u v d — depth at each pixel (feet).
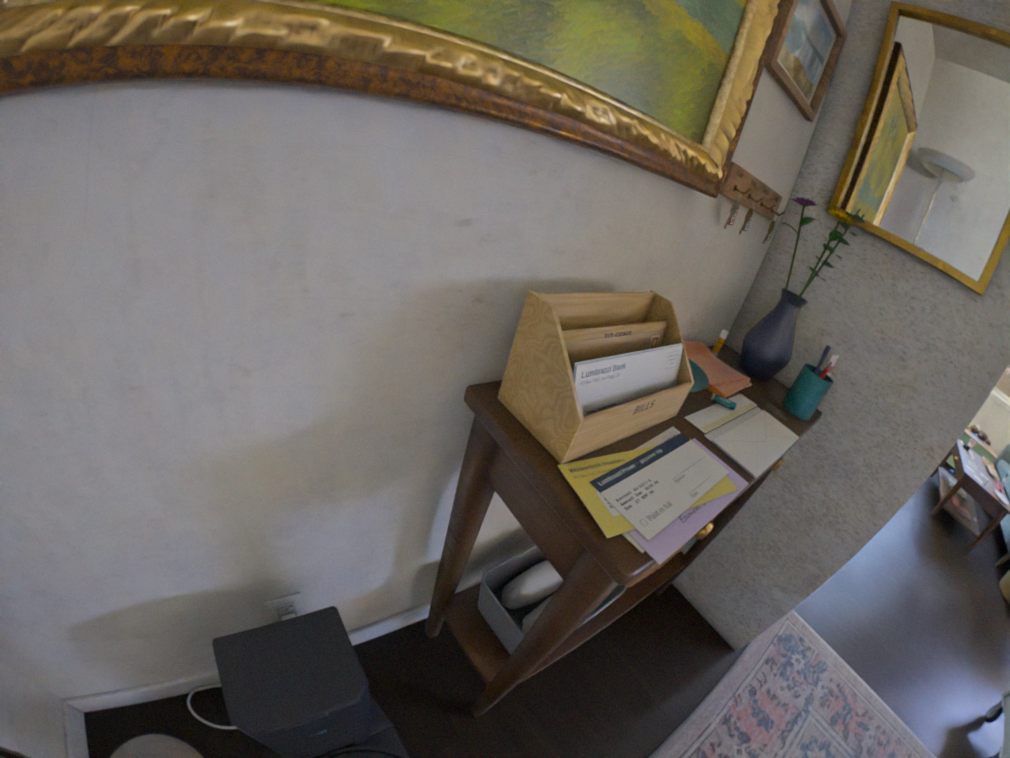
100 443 1.037
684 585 3.969
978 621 3.708
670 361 1.851
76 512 1.073
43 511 0.975
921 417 2.046
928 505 6.656
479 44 0.939
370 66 0.828
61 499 1.011
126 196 0.763
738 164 2.076
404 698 2.617
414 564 2.642
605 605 2.628
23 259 0.646
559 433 1.490
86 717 1.526
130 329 0.946
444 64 0.879
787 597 2.978
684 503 1.438
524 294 1.772
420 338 1.603
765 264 2.965
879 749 2.255
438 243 1.403
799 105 1.994
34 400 0.822
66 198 0.659
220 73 0.645
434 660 2.953
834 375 2.605
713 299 2.829
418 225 1.321
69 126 0.574
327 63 0.772
